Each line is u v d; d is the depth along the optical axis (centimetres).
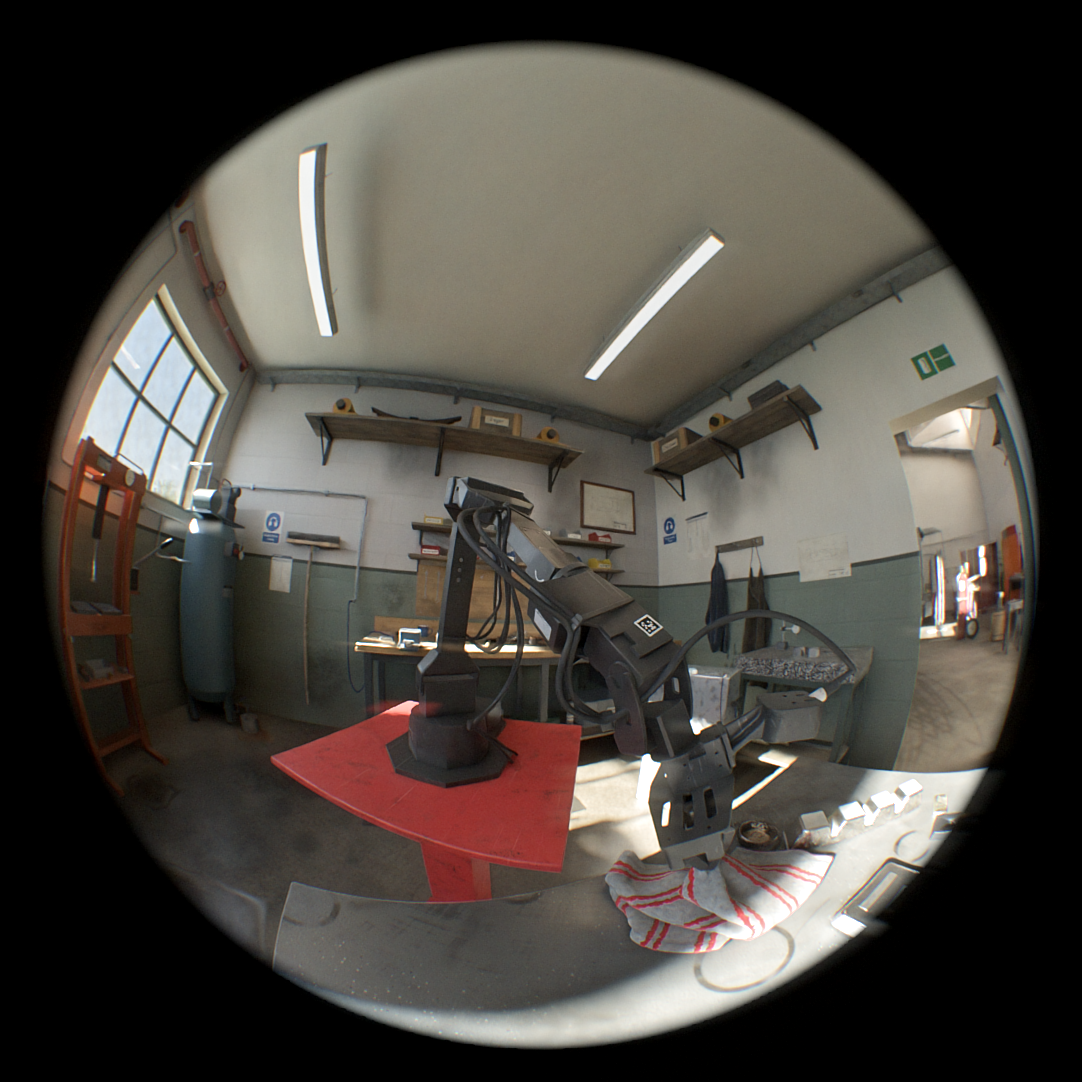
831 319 111.6
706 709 125.1
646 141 48.6
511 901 15.4
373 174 60.8
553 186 88.0
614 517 313.4
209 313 89.1
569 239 125.7
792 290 115.9
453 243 125.8
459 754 39.1
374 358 225.7
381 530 235.9
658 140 45.9
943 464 392.6
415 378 246.8
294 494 211.1
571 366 250.4
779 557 188.4
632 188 83.2
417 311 180.7
